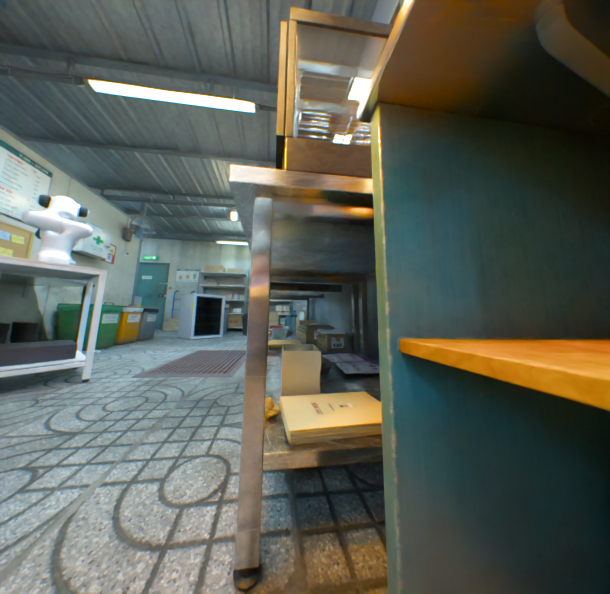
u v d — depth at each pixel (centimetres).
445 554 16.0
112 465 45.6
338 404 40.4
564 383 7.9
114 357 157.2
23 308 162.9
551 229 22.0
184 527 32.5
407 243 19.5
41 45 136.5
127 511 35.0
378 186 20.7
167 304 449.1
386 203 19.9
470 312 19.3
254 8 119.2
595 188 23.7
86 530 31.9
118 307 209.5
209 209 337.6
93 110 179.1
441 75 19.1
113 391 88.8
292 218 35.0
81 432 58.0
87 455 48.7
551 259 21.4
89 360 101.6
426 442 17.1
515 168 22.6
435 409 17.6
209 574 26.7
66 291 196.7
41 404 75.4
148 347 205.8
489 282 20.1
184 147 217.0
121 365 133.3
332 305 176.3
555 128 24.3
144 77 154.1
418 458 16.8
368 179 33.5
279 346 117.5
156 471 44.0
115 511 35.0
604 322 21.1
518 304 20.1
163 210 345.4
